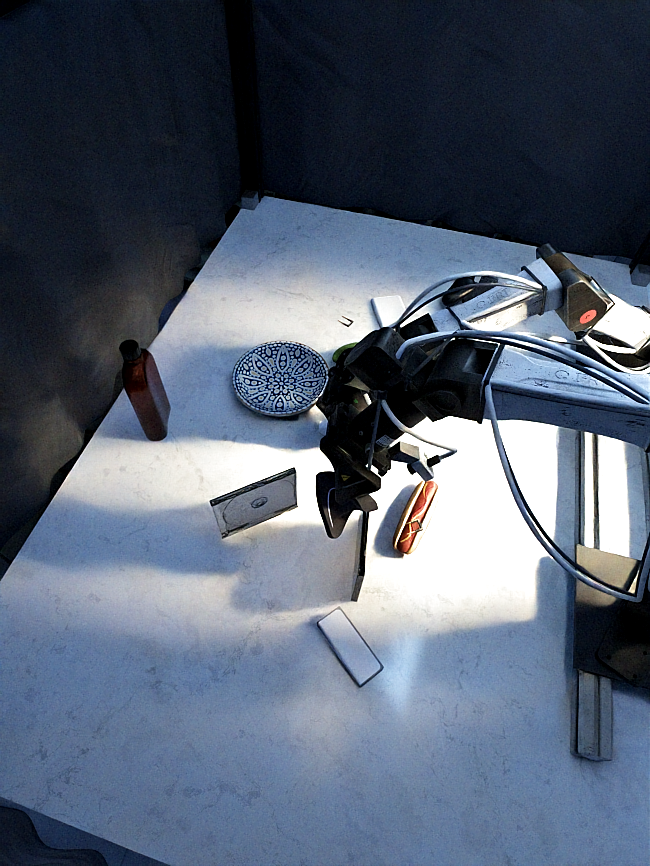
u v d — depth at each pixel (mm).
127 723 716
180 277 1204
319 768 690
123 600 812
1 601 807
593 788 680
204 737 708
